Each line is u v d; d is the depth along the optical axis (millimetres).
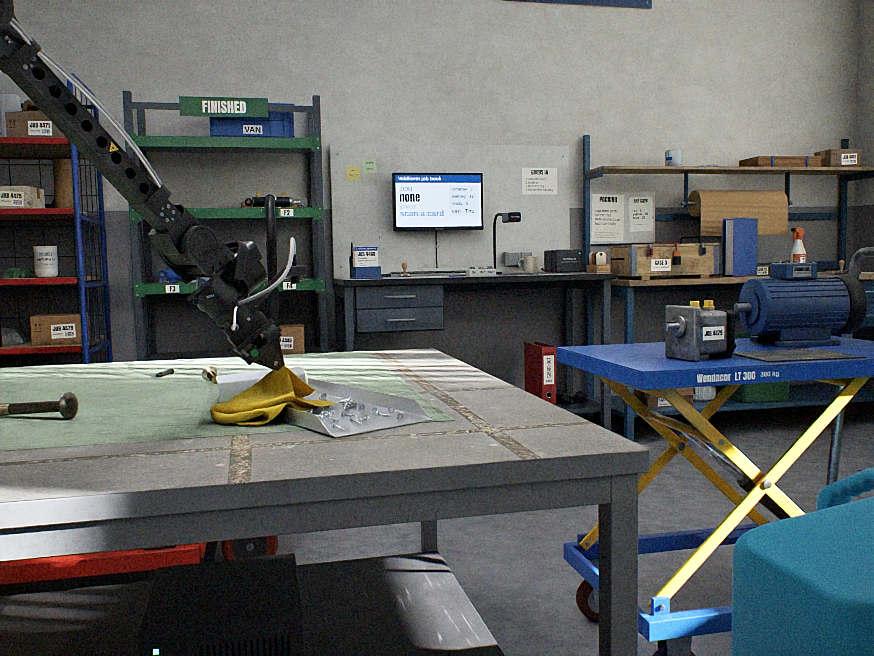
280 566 1514
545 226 4474
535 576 2473
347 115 4218
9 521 788
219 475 869
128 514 814
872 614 1022
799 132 4809
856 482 1284
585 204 4500
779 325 2027
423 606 1750
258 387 1238
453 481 892
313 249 4190
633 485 955
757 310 2043
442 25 4289
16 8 3837
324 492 859
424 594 1813
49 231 3948
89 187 3972
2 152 3628
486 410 1212
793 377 1724
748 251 4333
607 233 4566
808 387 4801
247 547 2524
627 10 4509
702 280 4073
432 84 4303
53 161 3604
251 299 1172
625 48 4525
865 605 1029
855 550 1098
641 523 2945
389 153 4251
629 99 4555
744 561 1272
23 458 965
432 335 4416
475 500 910
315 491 856
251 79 4098
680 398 1740
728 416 4857
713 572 2476
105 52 3938
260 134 3756
